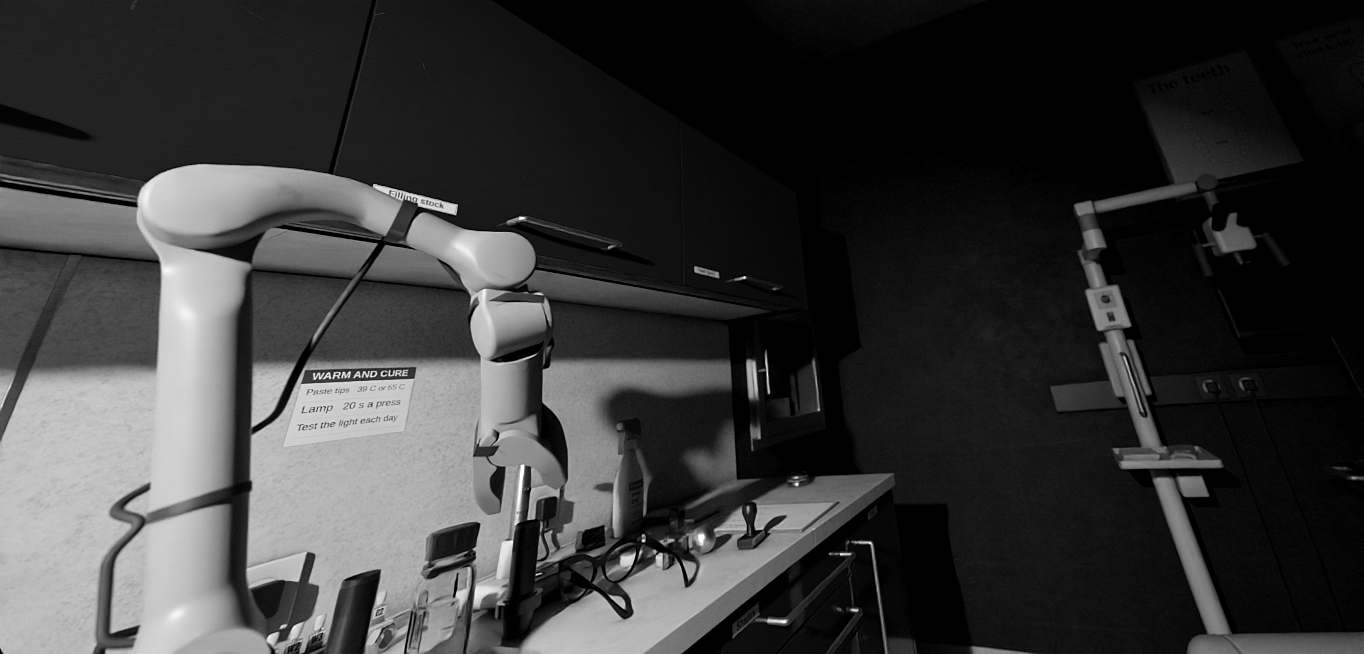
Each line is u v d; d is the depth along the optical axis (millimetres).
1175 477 1702
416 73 710
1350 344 1611
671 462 1405
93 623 592
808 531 958
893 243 2706
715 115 2136
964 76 2794
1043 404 2200
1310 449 1824
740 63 2491
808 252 2675
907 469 2366
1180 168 2210
